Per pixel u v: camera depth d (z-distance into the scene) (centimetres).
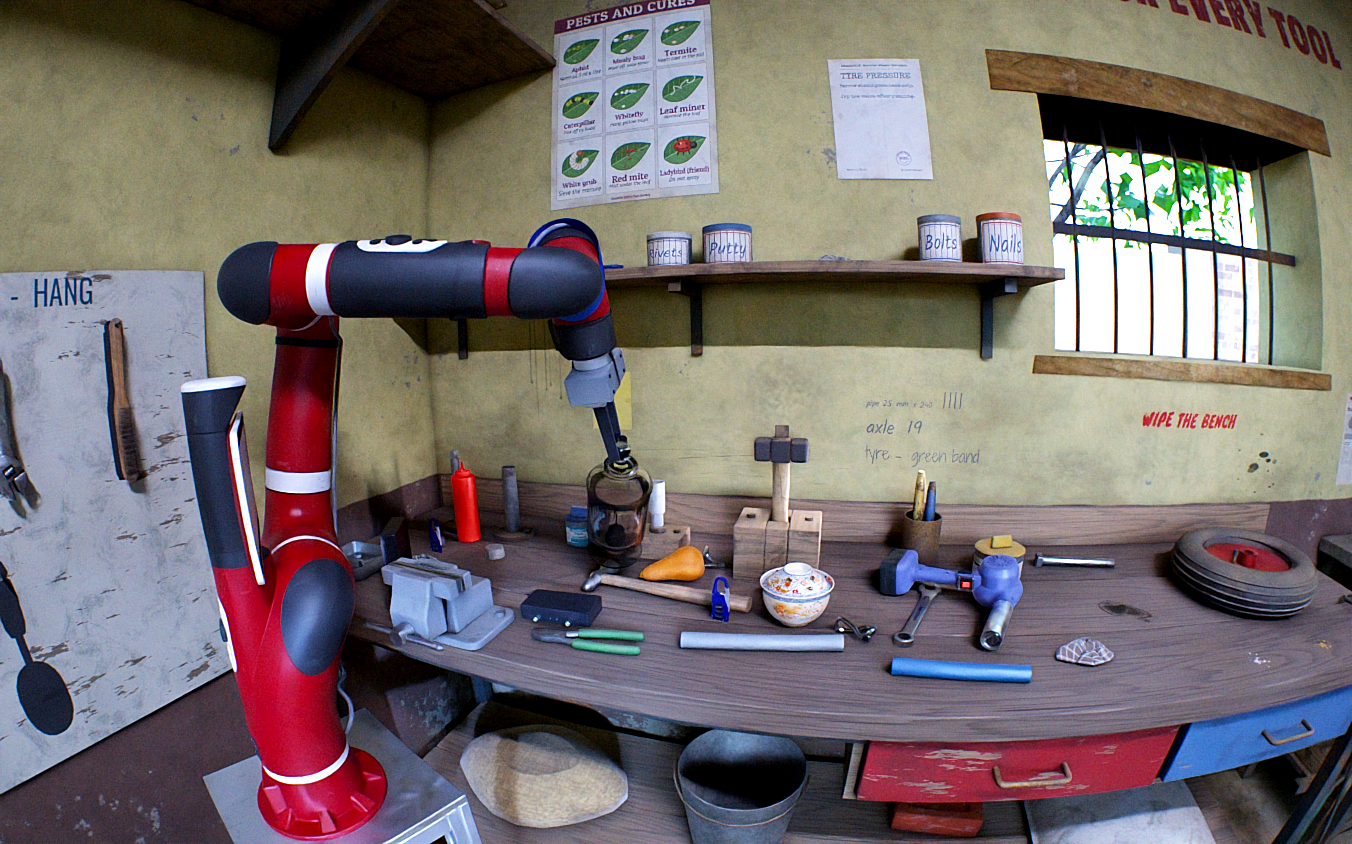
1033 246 98.3
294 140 94.1
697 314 121.8
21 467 42.4
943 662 64.7
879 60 100.7
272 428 68.1
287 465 68.0
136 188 61.5
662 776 124.9
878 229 108.3
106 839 43.9
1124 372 95.1
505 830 103.4
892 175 105.0
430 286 55.4
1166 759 51.4
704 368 124.4
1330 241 66.9
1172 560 76.9
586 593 97.5
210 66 69.1
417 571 76.5
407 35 95.9
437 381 147.2
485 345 140.7
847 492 119.0
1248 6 61.3
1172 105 79.1
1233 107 72.1
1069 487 103.0
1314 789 38.6
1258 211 92.4
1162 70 78.2
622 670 72.8
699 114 114.9
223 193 79.9
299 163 96.8
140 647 62.3
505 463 144.2
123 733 55.6
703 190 117.7
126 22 48.4
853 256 110.9
